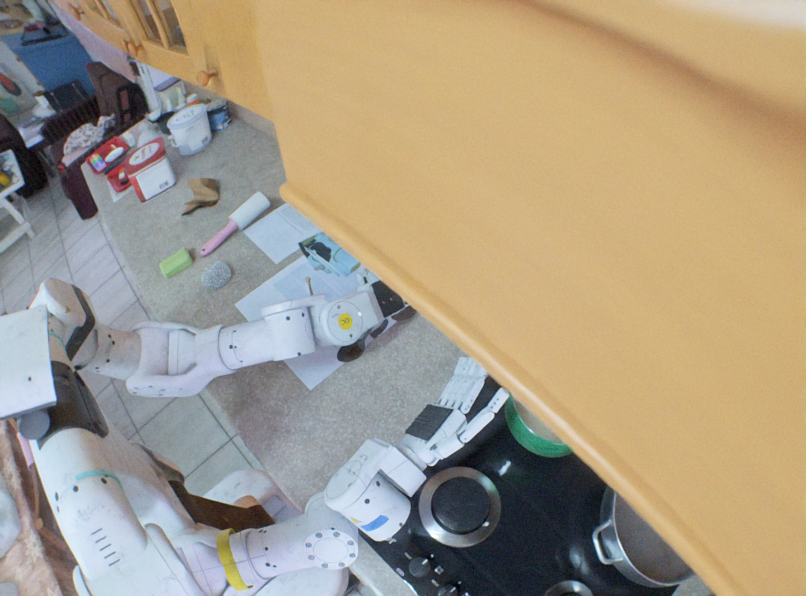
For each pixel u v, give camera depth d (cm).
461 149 14.6
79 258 241.0
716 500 14.9
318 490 84.9
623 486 19.0
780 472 10.9
